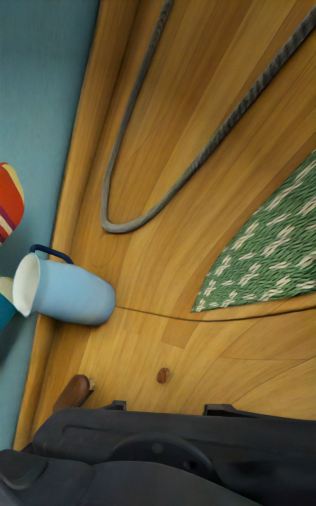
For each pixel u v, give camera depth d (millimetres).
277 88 170
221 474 59
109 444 107
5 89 248
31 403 615
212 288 174
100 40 258
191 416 101
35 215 322
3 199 247
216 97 193
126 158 251
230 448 72
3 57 242
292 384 146
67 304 274
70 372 457
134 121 248
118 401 182
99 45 259
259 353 154
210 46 204
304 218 148
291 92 165
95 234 303
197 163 188
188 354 201
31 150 275
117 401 183
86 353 398
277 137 164
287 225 151
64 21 254
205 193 185
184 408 214
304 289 144
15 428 688
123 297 283
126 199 247
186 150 201
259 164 166
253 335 156
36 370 548
